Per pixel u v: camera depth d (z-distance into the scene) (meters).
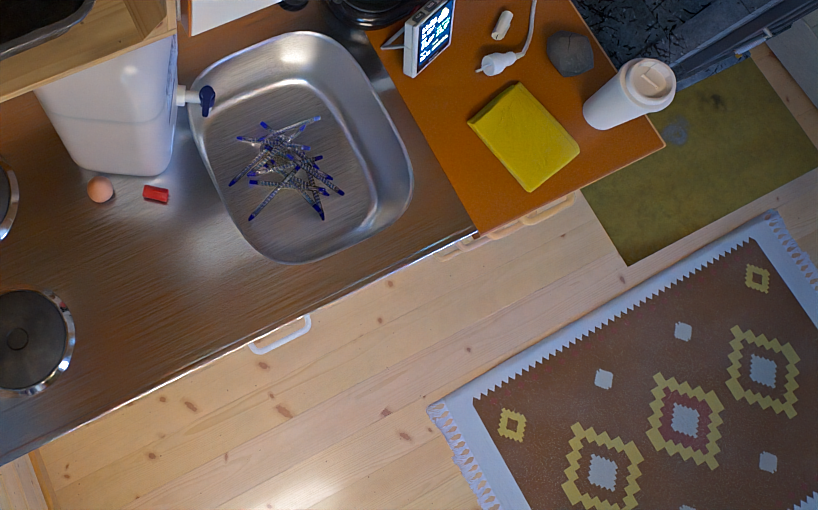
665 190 2.031
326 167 1.188
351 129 1.194
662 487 1.788
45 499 1.633
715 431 1.838
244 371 1.809
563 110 1.081
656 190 2.029
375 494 1.743
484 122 1.043
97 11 0.565
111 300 0.953
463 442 1.793
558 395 1.838
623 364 1.873
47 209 0.984
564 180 1.047
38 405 0.908
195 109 1.118
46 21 0.557
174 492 1.715
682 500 1.782
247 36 1.083
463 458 1.781
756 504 1.791
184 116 1.038
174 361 0.935
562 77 1.098
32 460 1.655
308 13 1.102
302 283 0.977
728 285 1.962
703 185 2.044
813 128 2.125
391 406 1.807
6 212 0.969
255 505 1.718
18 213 0.979
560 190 1.042
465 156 1.048
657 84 0.965
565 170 1.052
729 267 1.972
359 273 0.986
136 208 0.992
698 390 1.866
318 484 1.742
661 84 0.968
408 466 1.767
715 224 2.013
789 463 1.826
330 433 1.778
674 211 2.014
